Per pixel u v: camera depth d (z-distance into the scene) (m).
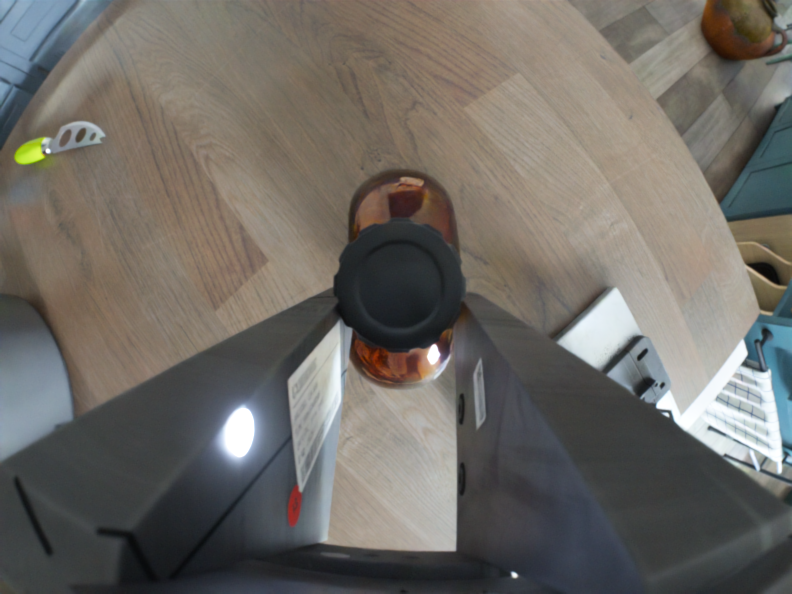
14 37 0.236
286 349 0.051
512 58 0.274
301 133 0.283
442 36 0.274
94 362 0.303
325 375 0.072
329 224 0.288
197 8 0.272
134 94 0.281
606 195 0.282
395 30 0.274
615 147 0.278
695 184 0.278
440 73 0.277
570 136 0.279
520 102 0.278
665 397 0.281
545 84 0.275
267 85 0.280
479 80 0.277
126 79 0.279
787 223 0.569
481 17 0.271
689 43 0.945
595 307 0.277
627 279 0.287
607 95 0.274
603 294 0.283
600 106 0.275
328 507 0.075
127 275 0.295
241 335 0.057
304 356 0.057
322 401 0.069
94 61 0.277
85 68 0.277
